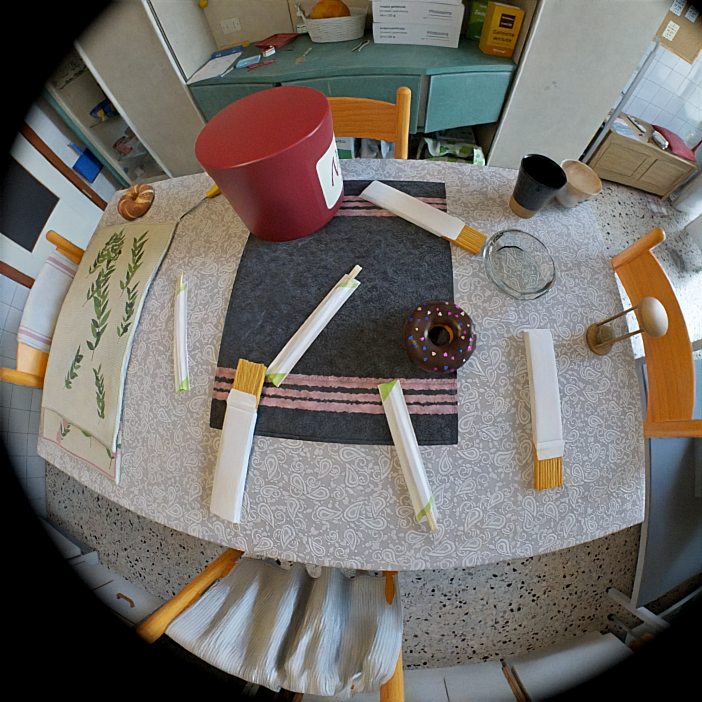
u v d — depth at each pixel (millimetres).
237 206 347
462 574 807
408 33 892
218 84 886
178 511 268
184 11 671
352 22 872
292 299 390
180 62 801
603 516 281
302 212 380
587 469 311
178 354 351
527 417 341
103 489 257
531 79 963
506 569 809
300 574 354
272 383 345
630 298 457
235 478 287
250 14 875
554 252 439
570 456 319
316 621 247
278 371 347
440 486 308
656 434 345
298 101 315
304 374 352
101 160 1130
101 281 387
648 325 261
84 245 1226
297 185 332
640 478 298
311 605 300
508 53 928
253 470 305
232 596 272
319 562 262
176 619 180
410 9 784
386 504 298
